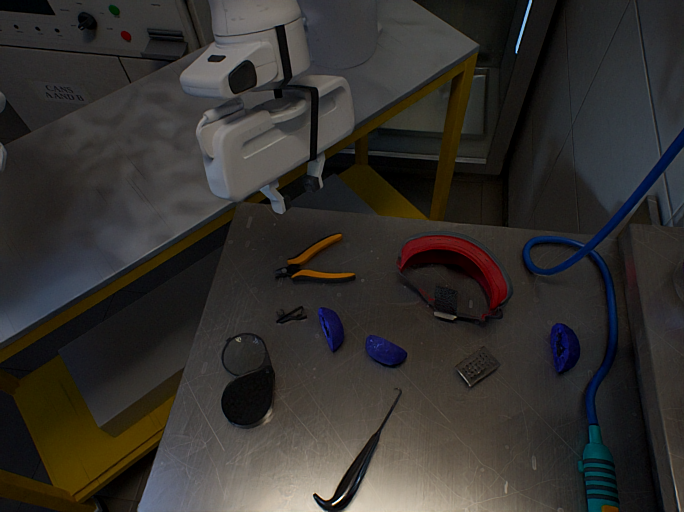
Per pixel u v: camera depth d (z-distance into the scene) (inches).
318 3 39.26
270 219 34.30
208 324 30.68
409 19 45.11
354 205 61.80
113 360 53.65
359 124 39.63
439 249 32.06
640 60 33.38
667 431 15.51
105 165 38.67
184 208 36.23
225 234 76.17
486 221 74.53
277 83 21.08
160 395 53.60
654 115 30.39
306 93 22.82
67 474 52.25
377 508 25.24
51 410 55.58
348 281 31.49
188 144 39.30
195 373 29.20
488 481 25.56
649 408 16.39
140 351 53.95
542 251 31.82
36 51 57.03
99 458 52.77
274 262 32.58
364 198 67.20
